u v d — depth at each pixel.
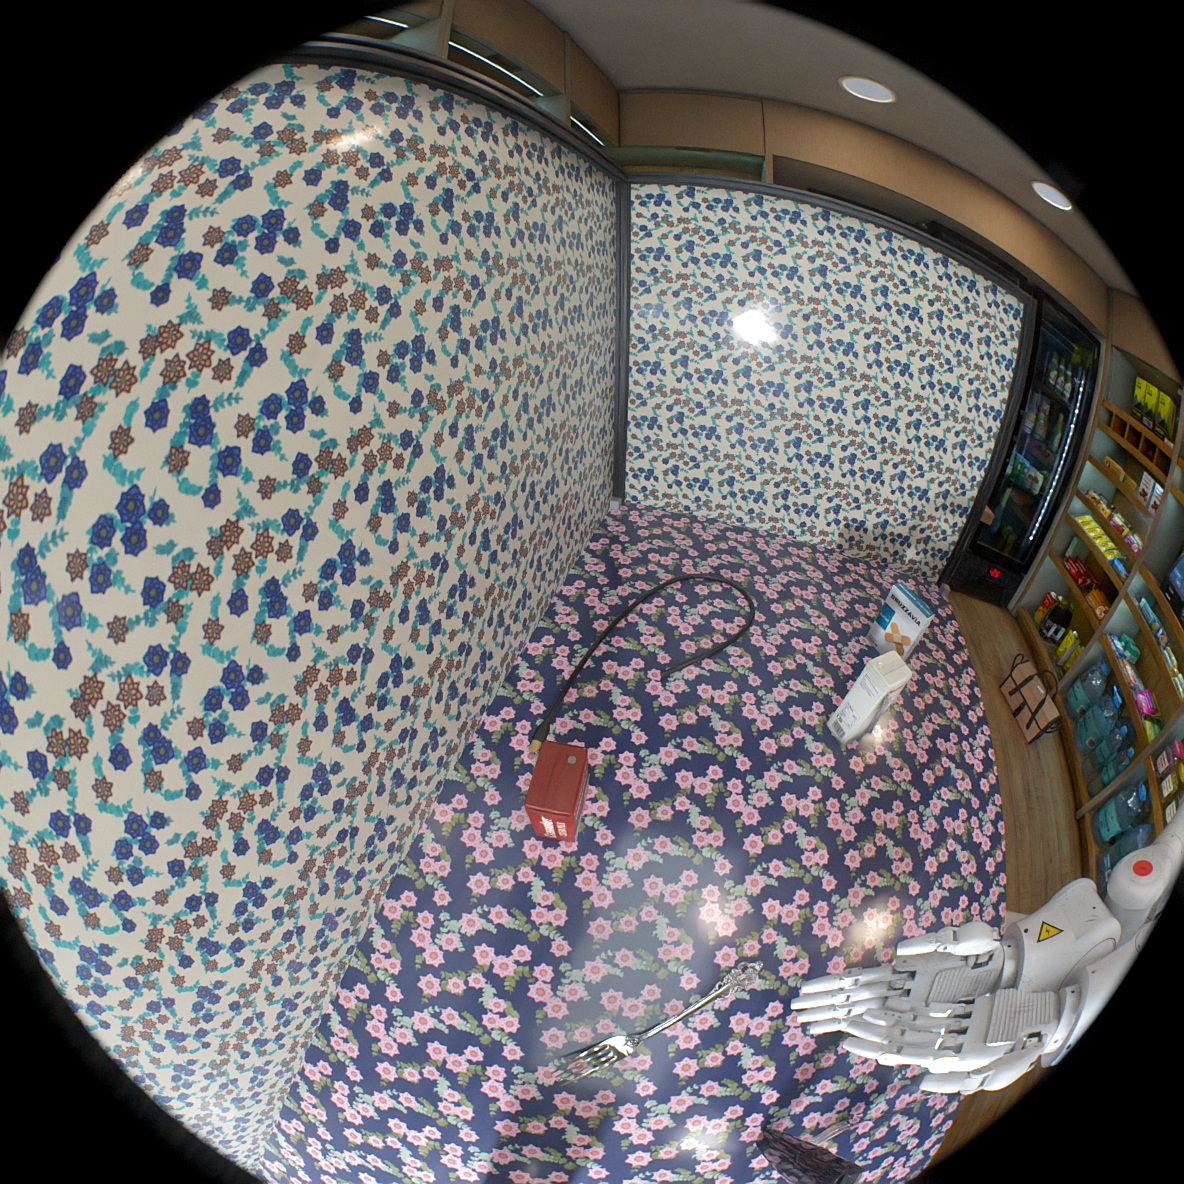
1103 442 0.636
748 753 0.430
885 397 0.482
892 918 0.268
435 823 0.377
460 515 0.337
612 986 0.265
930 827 0.331
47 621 0.050
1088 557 1.033
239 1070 0.080
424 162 0.131
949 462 0.491
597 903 0.324
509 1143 0.133
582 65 0.361
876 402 0.496
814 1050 0.185
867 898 0.292
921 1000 0.135
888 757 0.406
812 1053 0.183
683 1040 0.220
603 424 0.632
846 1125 0.092
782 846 0.351
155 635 0.110
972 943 0.116
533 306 0.332
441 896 0.323
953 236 0.586
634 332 0.573
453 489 0.317
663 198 0.385
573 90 0.437
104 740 0.080
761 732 0.448
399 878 0.331
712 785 0.406
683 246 0.440
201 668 0.138
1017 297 0.214
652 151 0.906
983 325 0.299
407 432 0.246
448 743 0.402
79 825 0.055
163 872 0.101
